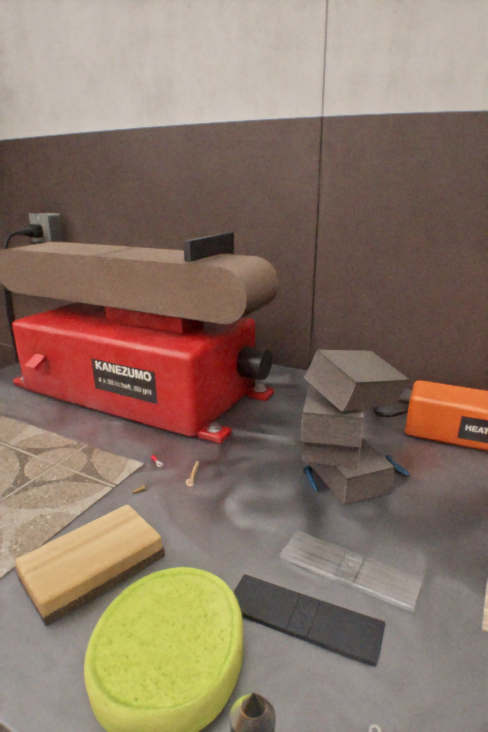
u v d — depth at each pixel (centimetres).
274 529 48.8
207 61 77.2
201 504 52.5
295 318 86.4
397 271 75.1
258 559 44.8
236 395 74.7
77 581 38.9
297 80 71.8
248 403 76.1
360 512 51.2
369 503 52.6
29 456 61.1
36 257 74.2
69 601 38.7
